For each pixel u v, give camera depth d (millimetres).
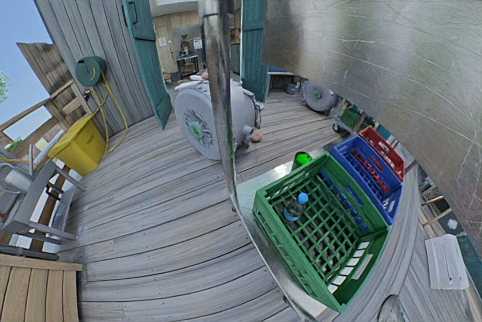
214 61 137
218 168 862
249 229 402
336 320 209
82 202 500
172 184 760
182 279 400
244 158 928
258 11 701
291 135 1132
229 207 688
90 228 404
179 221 608
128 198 651
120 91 875
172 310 267
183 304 306
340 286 180
